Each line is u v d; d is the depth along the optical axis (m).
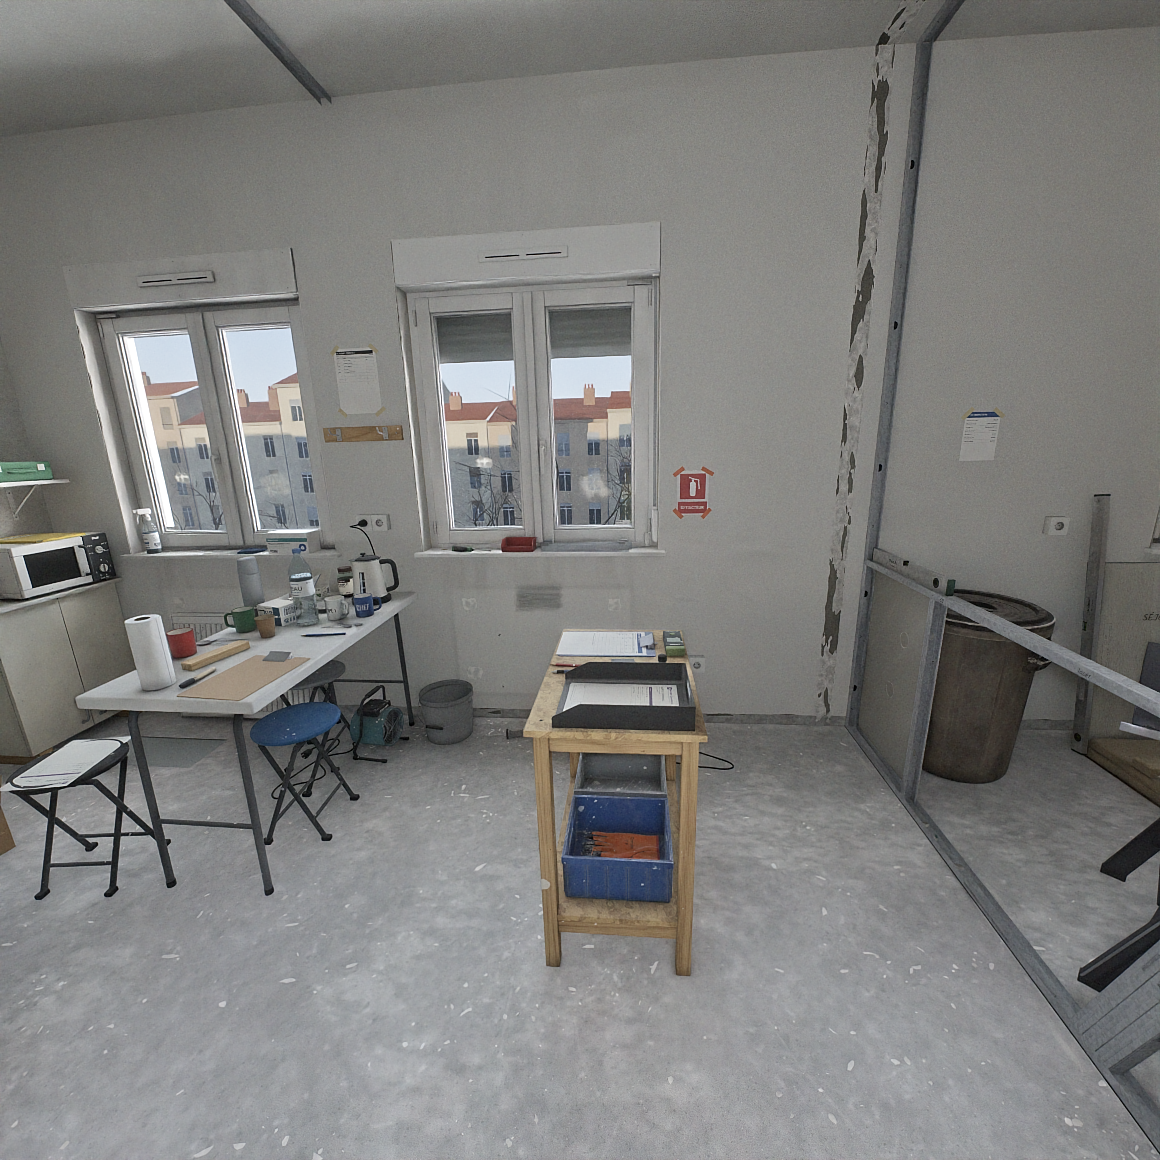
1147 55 1.880
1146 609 2.315
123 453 2.757
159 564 2.807
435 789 2.255
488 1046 1.268
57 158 2.329
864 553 2.441
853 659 2.563
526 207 2.208
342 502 2.620
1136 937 1.267
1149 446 2.212
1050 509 2.315
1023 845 1.848
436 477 2.625
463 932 1.577
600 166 2.144
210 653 1.818
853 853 1.840
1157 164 1.961
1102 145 1.964
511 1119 1.125
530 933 1.569
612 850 1.609
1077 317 2.118
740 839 1.923
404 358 2.425
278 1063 1.238
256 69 1.992
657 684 1.458
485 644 2.744
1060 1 1.750
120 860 1.884
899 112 2.001
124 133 2.277
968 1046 1.234
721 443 2.378
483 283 2.329
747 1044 1.257
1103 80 1.913
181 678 1.681
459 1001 1.376
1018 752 2.399
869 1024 1.292
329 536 2.760
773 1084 1.175
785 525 2.444
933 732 2.194
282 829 2.031
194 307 2.543
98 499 2.744
